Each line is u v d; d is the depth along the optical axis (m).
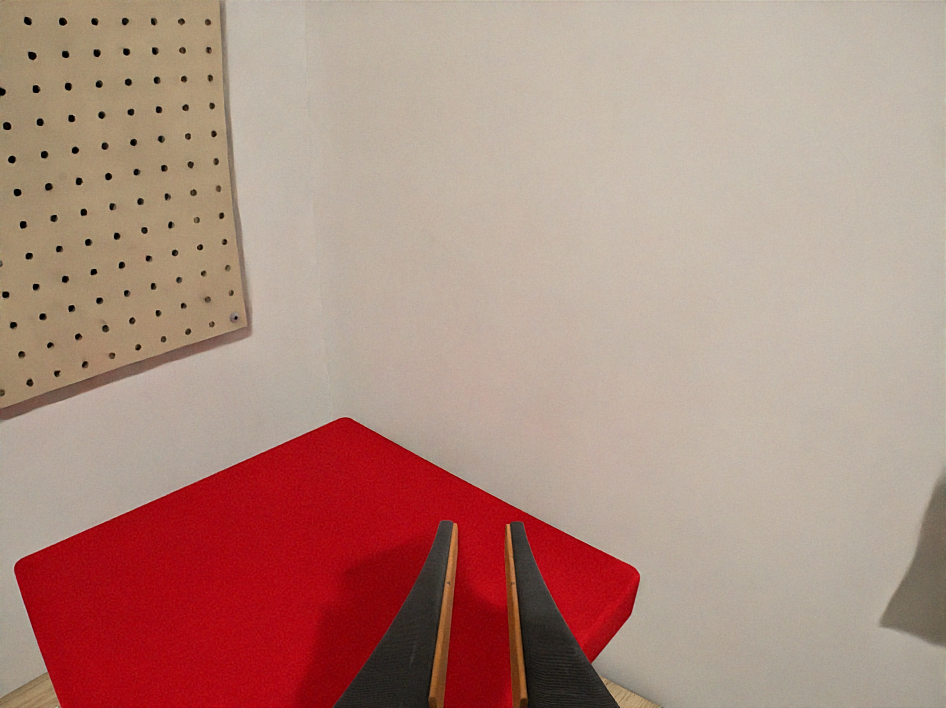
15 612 0.423
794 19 0.270
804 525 0.357
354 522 0.442
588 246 0.407
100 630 0.314
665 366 0.396
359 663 0.316
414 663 0.084
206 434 0.567
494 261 0.467
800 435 0.344
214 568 0.383
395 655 0.086
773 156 0.306
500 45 0.399
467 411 0.543
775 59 0.286
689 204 0.350
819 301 0.314
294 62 0.534
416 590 0.108
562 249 0.422
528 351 0.473
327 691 0.295
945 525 0.289
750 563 0.393
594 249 0.405
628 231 0.384
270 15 0.496
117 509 0.499
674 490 0.420
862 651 0.345
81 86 0.364
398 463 0.522
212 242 0.497
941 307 0.265
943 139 0.239
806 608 0.370
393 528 0.437
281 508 0.454
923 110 0.242
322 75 0.533
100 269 0.419
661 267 0.376
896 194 0.266
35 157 0.353
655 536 0.444
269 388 0.620
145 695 0.275
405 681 0.079
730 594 0.412
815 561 0.357
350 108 0.522
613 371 0.426
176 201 0.458
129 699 0.270
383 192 0.527
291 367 0.637
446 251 0.498
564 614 0.357
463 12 0.409
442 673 0.089
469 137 0.445
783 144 0.300
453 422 0.561
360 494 0.477
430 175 0.483
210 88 0.451
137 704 0.268
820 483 0.342
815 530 0.352
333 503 0.464
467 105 0.436
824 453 0.336
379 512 0.455
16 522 0.416
